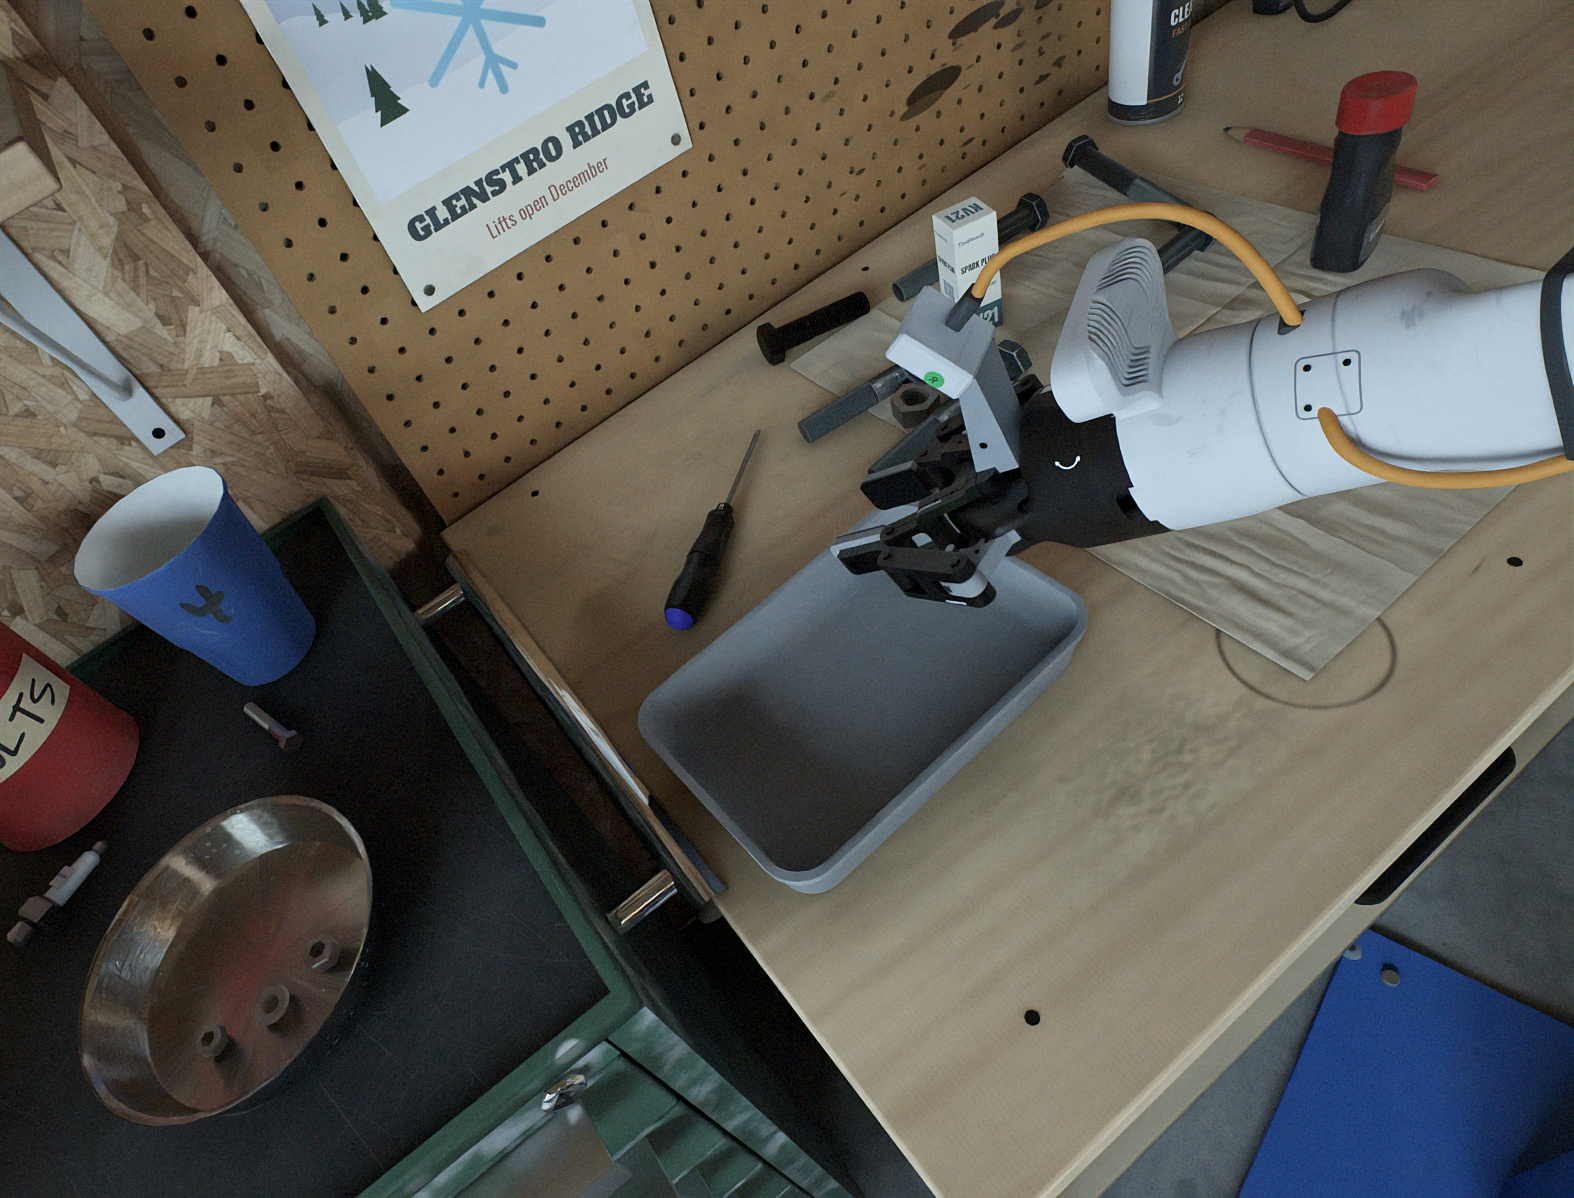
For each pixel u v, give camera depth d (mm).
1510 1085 998
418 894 459
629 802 533
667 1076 450
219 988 443
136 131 531
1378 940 1119
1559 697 1057
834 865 438
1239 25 894
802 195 779
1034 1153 376
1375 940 1120
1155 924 417
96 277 548
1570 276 249
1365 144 577
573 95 629
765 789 517
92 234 536
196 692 606
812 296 809
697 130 696
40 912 498
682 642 604
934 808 483
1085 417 337
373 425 706
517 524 729
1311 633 479
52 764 530
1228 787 445
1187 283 678
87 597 644
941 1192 377
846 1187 810
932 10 752
